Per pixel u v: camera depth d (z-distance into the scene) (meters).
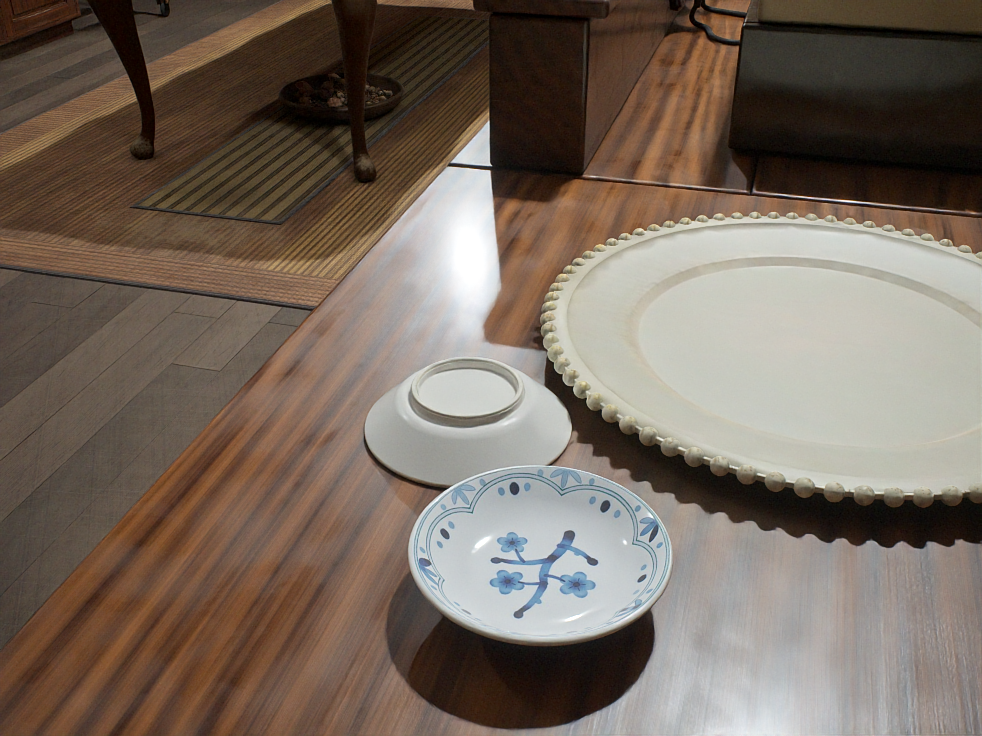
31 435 2.098
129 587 0.406
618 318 0.570
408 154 3.484
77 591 0.404
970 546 0.423
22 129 3.737
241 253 2.822
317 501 0.451
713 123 0.886
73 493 1.936
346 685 0.363
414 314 0.596
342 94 3.903
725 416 0.497
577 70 0.742
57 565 1.766
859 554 0.419
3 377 2.290
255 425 0.501
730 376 0.528
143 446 2.063
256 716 0.352
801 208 0.726
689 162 0.806
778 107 0.792
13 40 4.534
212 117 3.840
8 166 3.413
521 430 0.468
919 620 0.388
